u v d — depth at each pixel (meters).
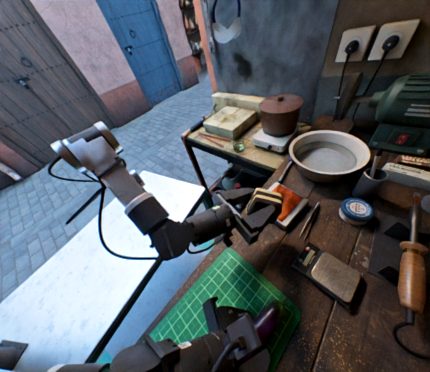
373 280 0.363
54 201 2.227
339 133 0.593
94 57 2.861
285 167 0.635
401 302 0.296
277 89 0.892
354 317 0.332
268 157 0.781
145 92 3.708
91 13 2.679
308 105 0.843
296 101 0.704
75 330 0.443
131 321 0.867
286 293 0.376
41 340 0.445
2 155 2.548
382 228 0.424
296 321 0.341
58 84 2.741
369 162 0.574
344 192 0.516
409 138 0.542
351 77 0.561
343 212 0.450
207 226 0.310
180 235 0.283
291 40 0.721
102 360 0.873
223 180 1.358
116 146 0.343
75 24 2.601
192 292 0.412
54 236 1.807
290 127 0.734
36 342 0.445
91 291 0.500
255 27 0.776
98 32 2.798
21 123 2.624
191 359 0.215
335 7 0.592
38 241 1.807
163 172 2.181
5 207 2.339
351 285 0.348
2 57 2.318
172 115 3.380
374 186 0.435
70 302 0.492
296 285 0.383
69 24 2.561
